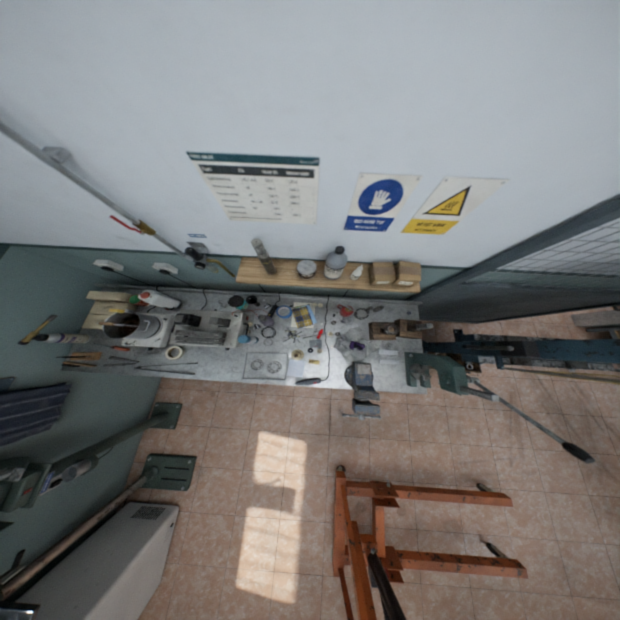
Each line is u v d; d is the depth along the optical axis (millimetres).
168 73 261
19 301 892
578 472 1565
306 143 341
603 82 245
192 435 1646
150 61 250
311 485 1531
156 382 1748
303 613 1294
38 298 953
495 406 1730
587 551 1403
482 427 1673
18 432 869
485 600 1317
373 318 1138
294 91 271
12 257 860
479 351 1000
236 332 996
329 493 1514
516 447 1623
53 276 1000
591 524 1455
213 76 261
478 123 296
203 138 343
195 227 621
